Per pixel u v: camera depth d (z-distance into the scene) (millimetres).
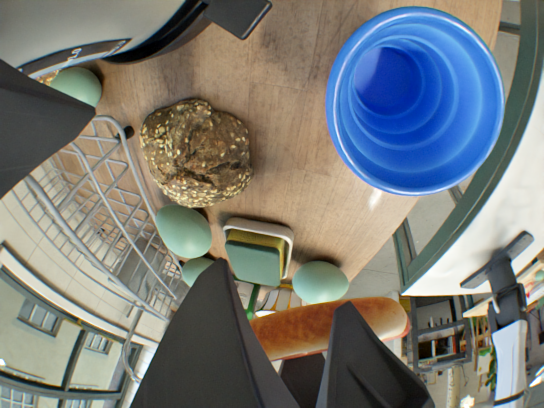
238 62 126
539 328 2033
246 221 238
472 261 267
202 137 149
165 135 150
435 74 78
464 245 245
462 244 244
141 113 168
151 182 238
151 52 107
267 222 242
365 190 182
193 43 118
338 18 93
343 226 221
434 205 1212
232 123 152
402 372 70
